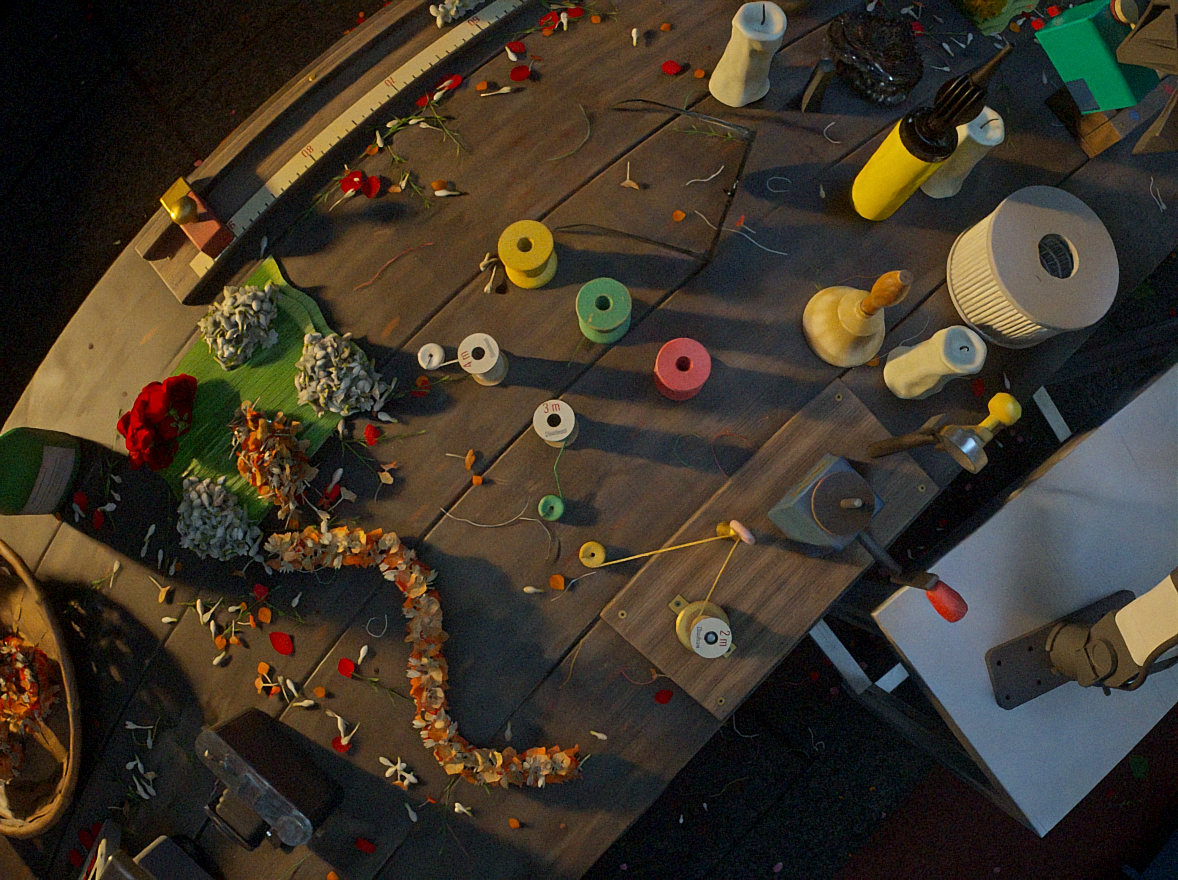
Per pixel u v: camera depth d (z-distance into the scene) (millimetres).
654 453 610
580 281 567
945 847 1600
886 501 670
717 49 573
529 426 583
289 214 462
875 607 694
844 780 1490
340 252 486
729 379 625
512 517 574
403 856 565
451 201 515
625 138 560
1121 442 758
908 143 507
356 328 503
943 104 472
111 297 400
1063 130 711
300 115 437
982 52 665
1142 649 591
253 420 464
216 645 485
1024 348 723
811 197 627
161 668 465
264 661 504
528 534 580
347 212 482
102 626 435
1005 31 672
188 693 477
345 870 545
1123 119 666
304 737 524
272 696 508
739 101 576
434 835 574
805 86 579
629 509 608
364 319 504
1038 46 688
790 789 1451
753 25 485
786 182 617
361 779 546
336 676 531
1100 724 791
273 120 418
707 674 631
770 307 629
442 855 578
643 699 631
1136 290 1610
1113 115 662
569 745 612
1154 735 1783
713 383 620
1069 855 1734
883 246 658
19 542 386
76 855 425
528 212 541
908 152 516
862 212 634
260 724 491
